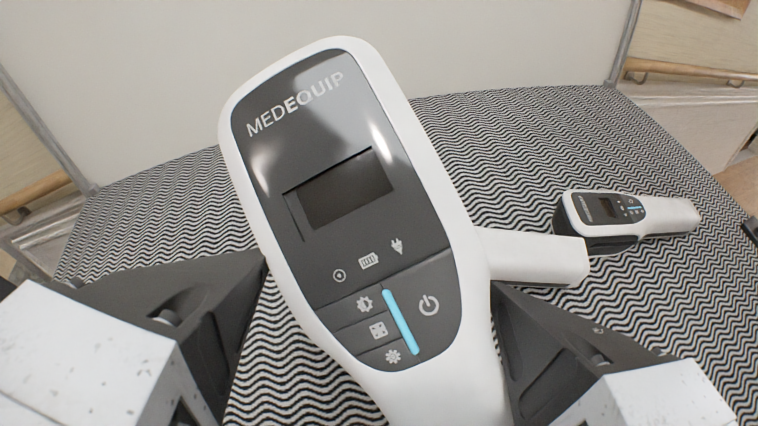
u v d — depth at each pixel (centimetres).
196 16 32.9
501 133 46.0
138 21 29.7
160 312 5.0
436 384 8.5
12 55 23.1
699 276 26.5
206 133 47.8
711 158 134.8
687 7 53.5
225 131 9.5
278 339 27.8
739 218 31.0
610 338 6.8
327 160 9.1
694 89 78.1
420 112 50.6
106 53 30.6
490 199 37.4
